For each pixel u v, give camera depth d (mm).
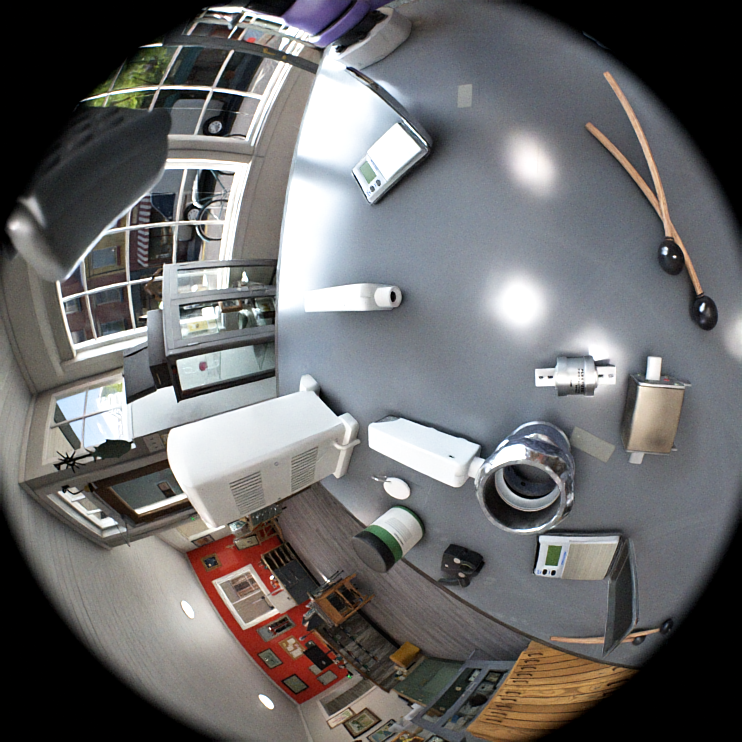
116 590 662
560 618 145
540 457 123
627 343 112
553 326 155
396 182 212
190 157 806
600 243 109
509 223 158
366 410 332
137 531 1248
